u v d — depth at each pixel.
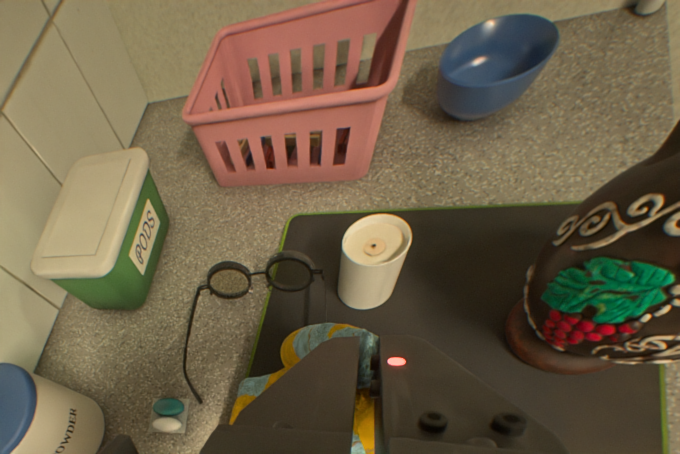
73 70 0.389
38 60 0.349
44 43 0.352
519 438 0.064
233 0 0.383
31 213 0.373
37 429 0.269
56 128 0.382
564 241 0.174
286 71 0.376
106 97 0.441
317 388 0.095
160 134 0.486
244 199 0.394
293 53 0.415
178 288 0.383
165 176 0.453
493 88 0.285
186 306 0.372
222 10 0.394
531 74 0.278
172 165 0.455
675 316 0.145
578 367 0.224
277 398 0.095
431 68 0.366
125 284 0.346
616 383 0.227
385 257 0.251
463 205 0.306
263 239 0.366
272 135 0.327
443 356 0.097
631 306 0.151
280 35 0.350
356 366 0.101
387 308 0.294
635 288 0.148
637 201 0.144
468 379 0.084
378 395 0.095
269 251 0.359
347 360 0.106
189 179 0.435
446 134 0.334
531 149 0.302
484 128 0.323
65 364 0.403
